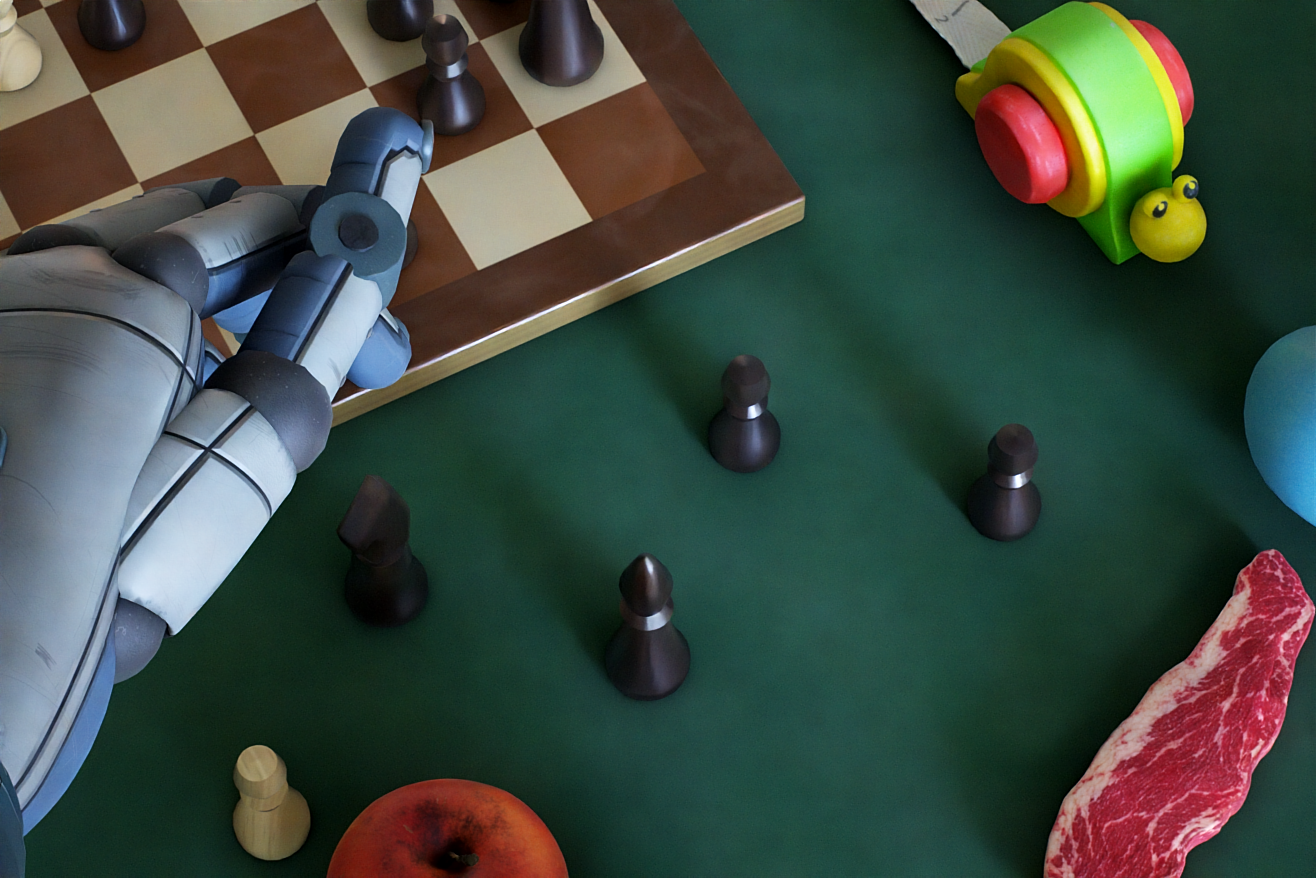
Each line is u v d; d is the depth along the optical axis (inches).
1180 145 41.52
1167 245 41.06
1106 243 42.17
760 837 38.17
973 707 39.01
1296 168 43.07
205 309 21.69
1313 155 43.18
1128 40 40.97
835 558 40.11
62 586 19.97
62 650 19.89
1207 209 42.75
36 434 20.36
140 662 20.67
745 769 38.63
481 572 40.10
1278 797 38.32
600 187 42.46
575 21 42.52
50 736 19.79
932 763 38.63
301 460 21.43
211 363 24.35
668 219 42.18
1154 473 40.66
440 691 39.25
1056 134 41.16
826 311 42.02
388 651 39.54
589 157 42.72
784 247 42.56
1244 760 38.17
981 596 39.80
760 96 43.85
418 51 43.69
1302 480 38.85
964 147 43.35
